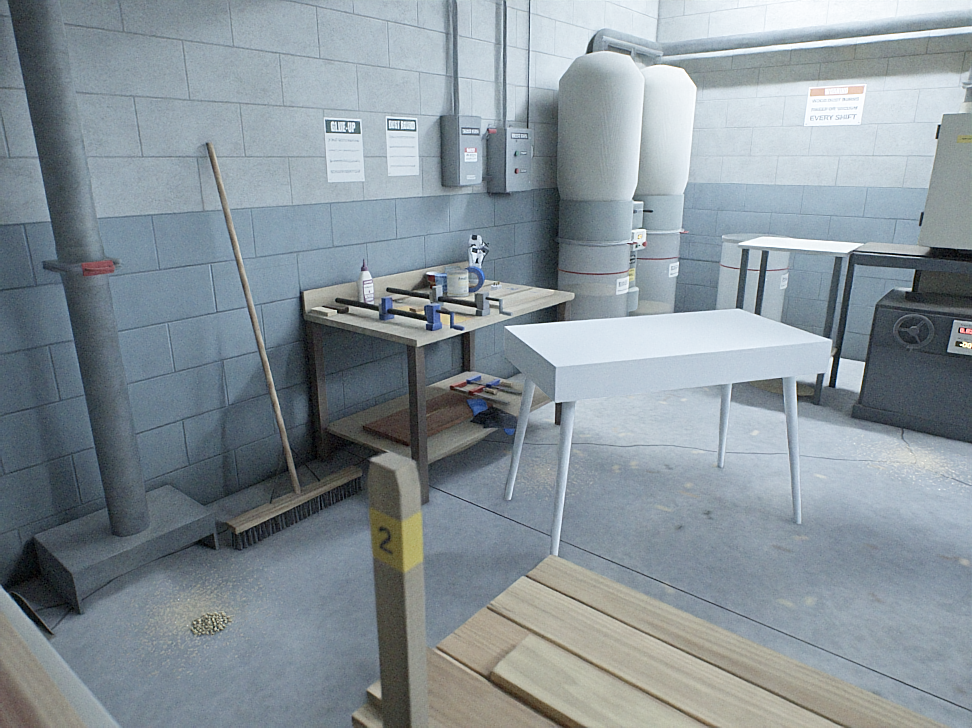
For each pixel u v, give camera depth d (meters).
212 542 2.473
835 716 1.182
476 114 3.664
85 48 2.142
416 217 3.448
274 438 3.003
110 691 1.819
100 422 2.146
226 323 2.712
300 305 2.981
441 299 3.063
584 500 2.824
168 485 2.626
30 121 2.062
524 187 3.904
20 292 2.125
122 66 2.236
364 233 3.195
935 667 1.900
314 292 2.989
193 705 1.772
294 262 2.914
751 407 3.866
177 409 2.614
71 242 1.975
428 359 3.726
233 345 2.755
